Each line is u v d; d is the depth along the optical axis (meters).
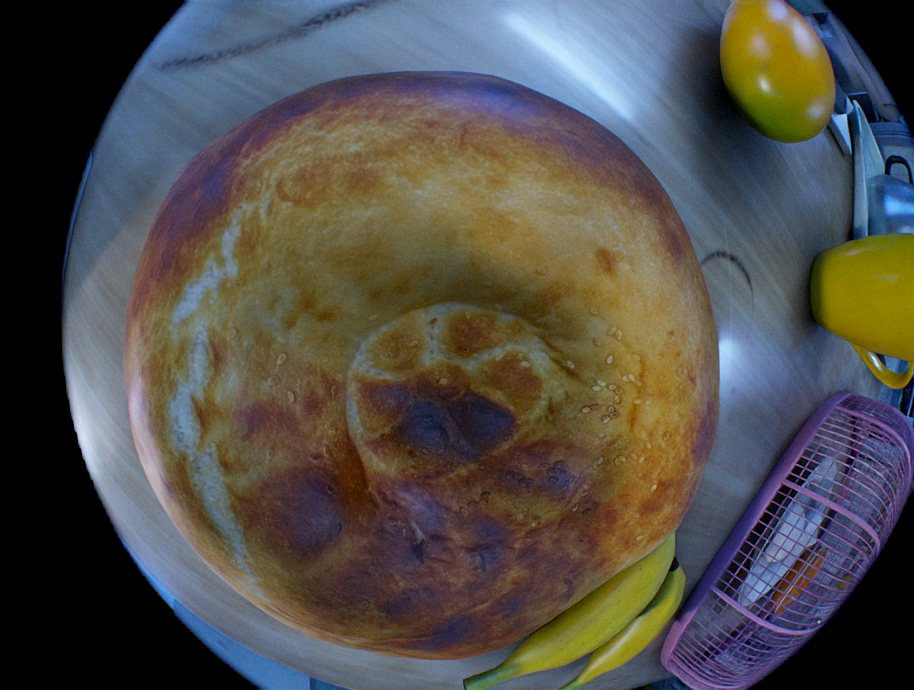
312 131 0.066
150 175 0.082
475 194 0.081
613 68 0.136
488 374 0.113
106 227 0.074
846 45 0.120
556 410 0.116
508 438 0.116
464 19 0.114
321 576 0.076
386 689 0.129
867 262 0.144
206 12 0.072
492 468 0.114
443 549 0.101
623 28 0.136
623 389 0.116
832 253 0.181
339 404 0.095
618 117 0.138
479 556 0.105
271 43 0.092
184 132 0.085
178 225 0.055
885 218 0.211
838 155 0.222
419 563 0.094
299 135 0.065
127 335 0.053
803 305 0.198
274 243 0.066
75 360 0.065
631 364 0.113
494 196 0.082
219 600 0.097
